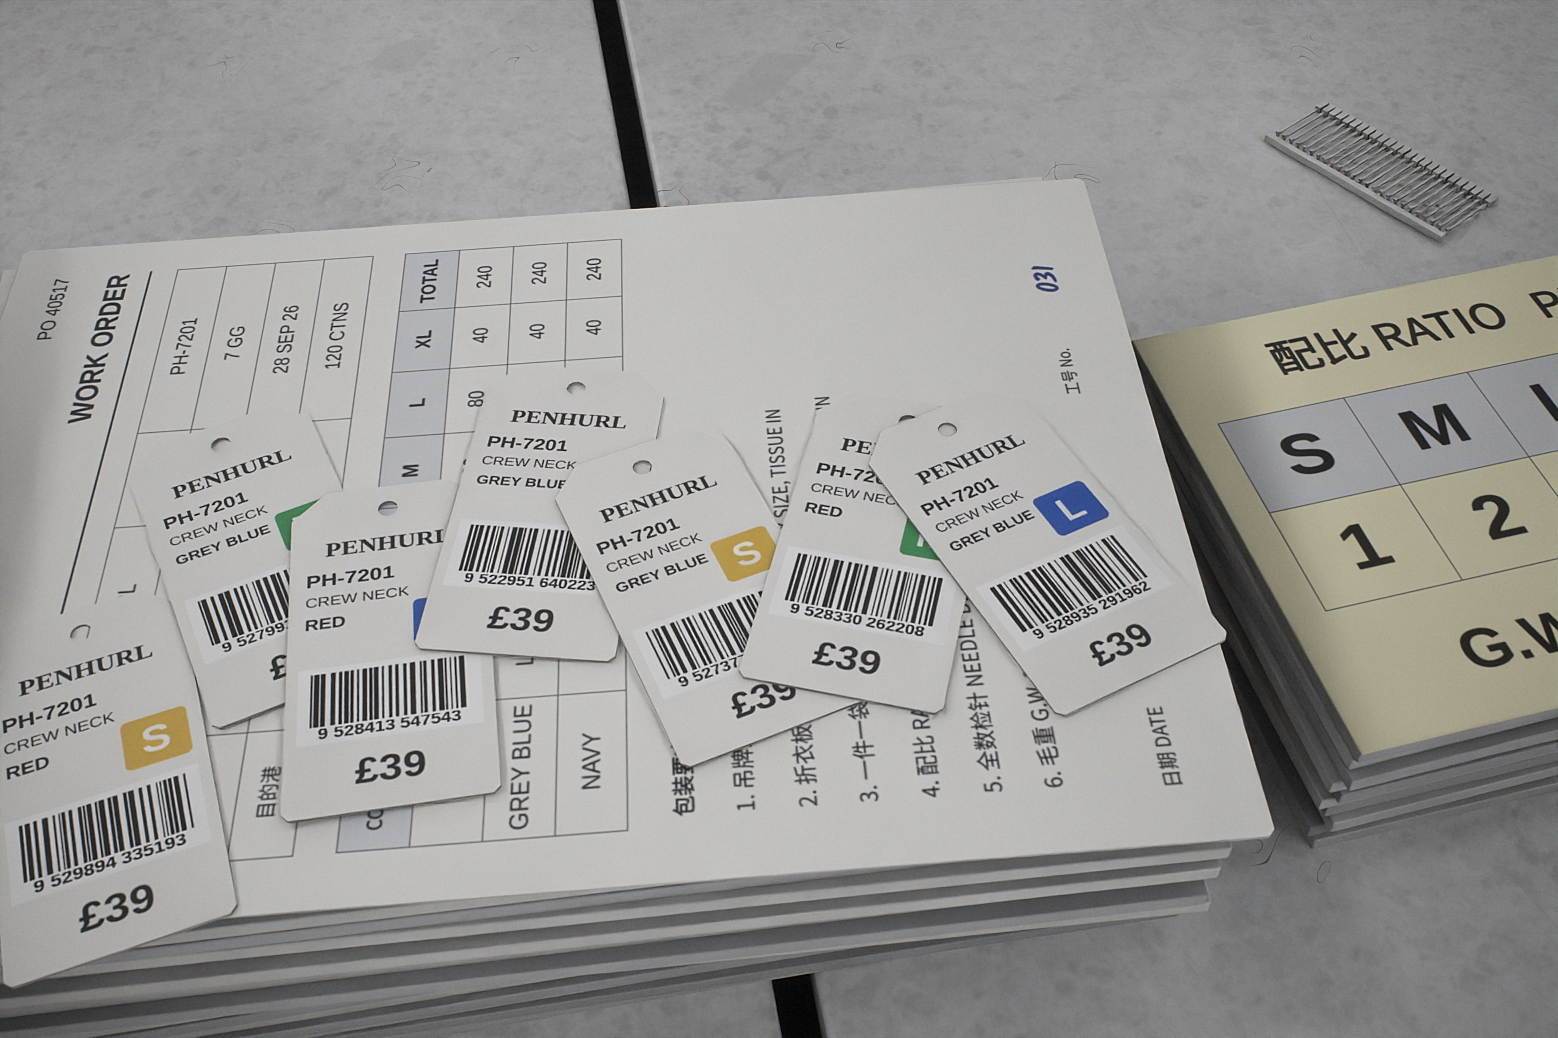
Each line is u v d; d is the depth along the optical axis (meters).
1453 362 0.464
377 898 0.334
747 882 0.347
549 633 0.373
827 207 0.468
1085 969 0.400
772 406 0.419
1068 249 0.453
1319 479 0.438
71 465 0.413
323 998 0.361
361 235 0.466
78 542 0.397
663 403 0.421
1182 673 0.363
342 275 0.456
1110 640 0.368
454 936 0.348
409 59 0.651
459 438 0.415
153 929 0.330
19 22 0.676
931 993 0.397
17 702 0.367
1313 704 0.402
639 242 0.461
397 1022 0.387
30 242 0.586
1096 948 0.403
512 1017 0.391
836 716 0.359
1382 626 0.407
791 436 0.412
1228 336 0.473
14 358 0.439
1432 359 0.465
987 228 0.460
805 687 0.361
